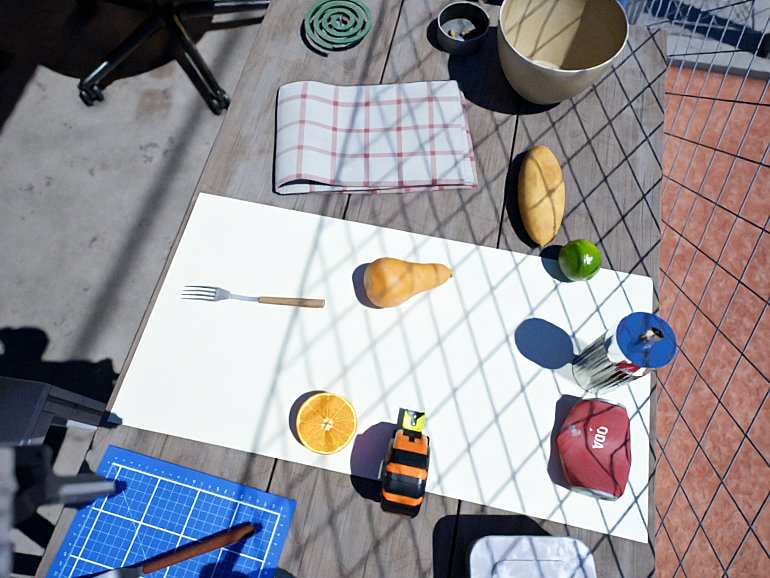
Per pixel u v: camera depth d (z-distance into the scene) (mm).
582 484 600
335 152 801
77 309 1515
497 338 706
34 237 1598
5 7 1937
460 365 692
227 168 807
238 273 739
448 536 620
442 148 807
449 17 910
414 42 902
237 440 656
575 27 840
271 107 850
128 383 681
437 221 775
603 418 634
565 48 862
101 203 1643
